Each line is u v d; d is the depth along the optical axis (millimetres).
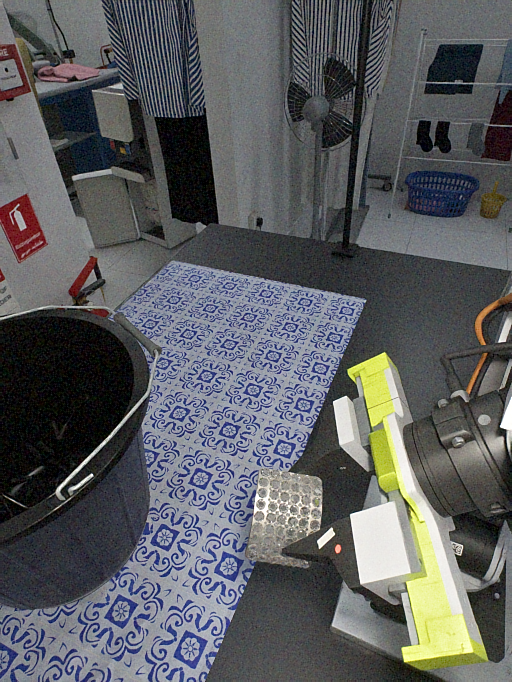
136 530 563
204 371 861
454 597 206
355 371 332
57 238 1153
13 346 589
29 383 623
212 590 557
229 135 1963
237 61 1858
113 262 2999
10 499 620
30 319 575
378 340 907
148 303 1048
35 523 357
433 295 1017
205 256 1207
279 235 1280
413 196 3274
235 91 1897
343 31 2132
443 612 205
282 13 2183
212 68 1811
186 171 2505
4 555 392
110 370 587
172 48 1965
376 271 1107
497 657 465
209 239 1282
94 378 617
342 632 503
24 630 533
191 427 757
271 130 2368
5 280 1003
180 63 1981
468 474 222
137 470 516
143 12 1915
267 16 2034
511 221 3168
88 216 2972
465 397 274
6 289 1011
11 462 654
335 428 301
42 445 642
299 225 3231
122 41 2027
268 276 1114
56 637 526
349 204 1096
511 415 193
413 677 481
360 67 904
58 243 1160
